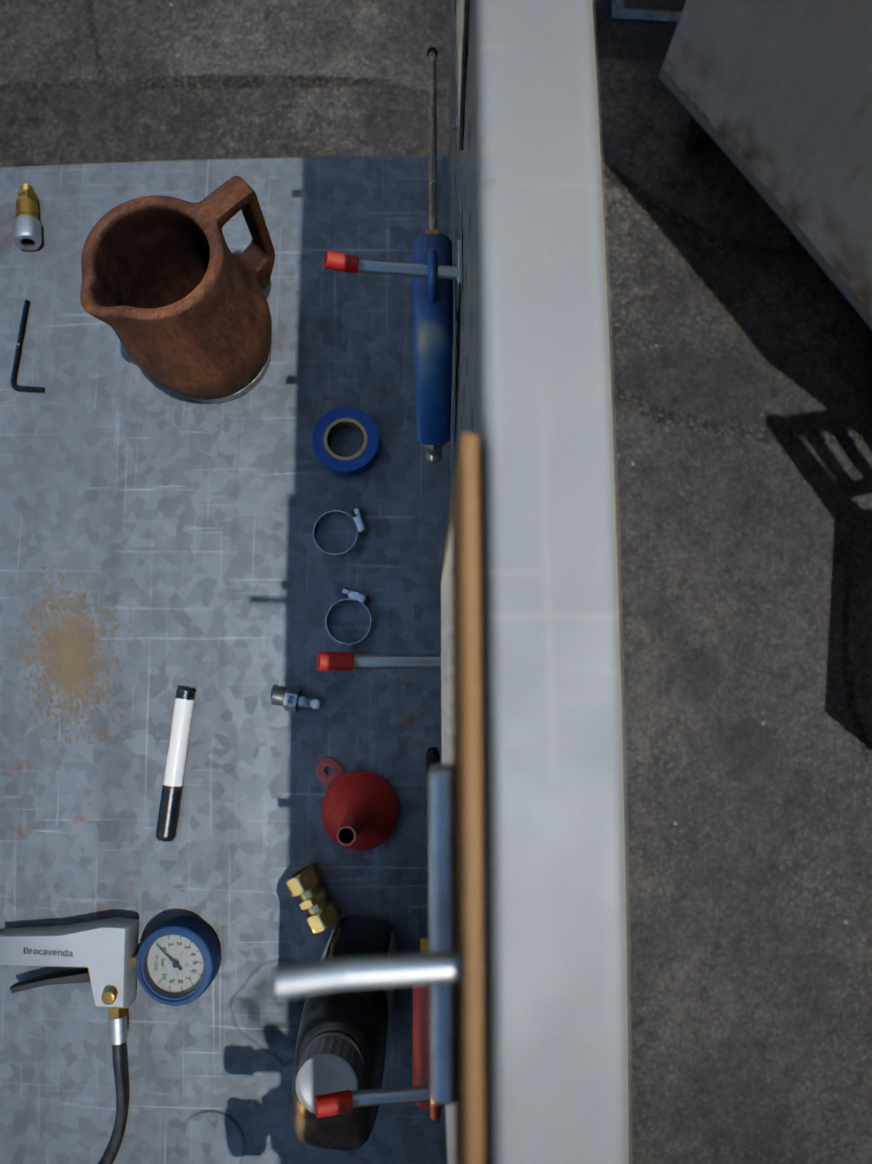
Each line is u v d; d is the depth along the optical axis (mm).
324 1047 440
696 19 1307
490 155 149
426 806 673
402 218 739
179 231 595
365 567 698
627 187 1664
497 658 137
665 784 1515
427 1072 348
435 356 420
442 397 455
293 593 695
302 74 1700
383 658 351
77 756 677
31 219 715
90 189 743
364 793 646
